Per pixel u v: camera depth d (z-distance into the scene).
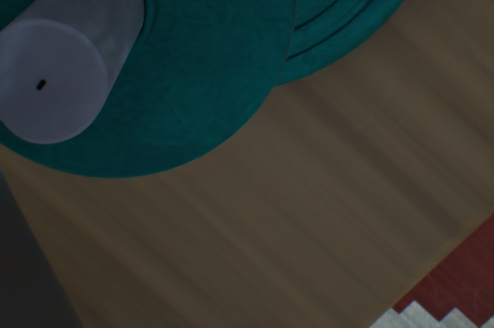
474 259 1.178
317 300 0.321
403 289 0.320
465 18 0.301
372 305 0.321
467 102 0.307
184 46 0.180
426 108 0.307
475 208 0.313
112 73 0.150
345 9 0.293
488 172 0.311
